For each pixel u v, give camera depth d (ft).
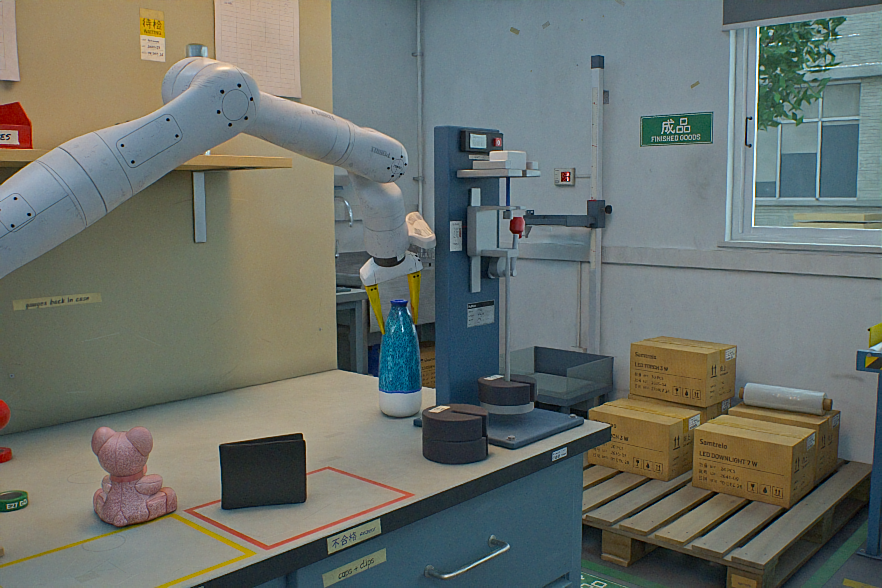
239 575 2.939
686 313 12.513
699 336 12.403
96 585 2.780
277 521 3.356
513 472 4.110
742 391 10.967
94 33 4.789
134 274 5.094
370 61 14.783
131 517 3.290
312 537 3.196
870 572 8.583
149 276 5.169
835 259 10.906
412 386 4.926
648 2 12.464
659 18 12.370
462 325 4.761
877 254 10.621
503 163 4.401
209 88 3.215
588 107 13.337
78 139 3.035
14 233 2.845
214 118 3.253
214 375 5.571
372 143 4.015
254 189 5.699
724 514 9.099
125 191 3.108
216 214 5.492
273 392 5.614
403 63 15.387
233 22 5.467
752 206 12.028
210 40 5.358
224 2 5.403
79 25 4.720
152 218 5.155
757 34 11.755
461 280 4.726
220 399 5.420
